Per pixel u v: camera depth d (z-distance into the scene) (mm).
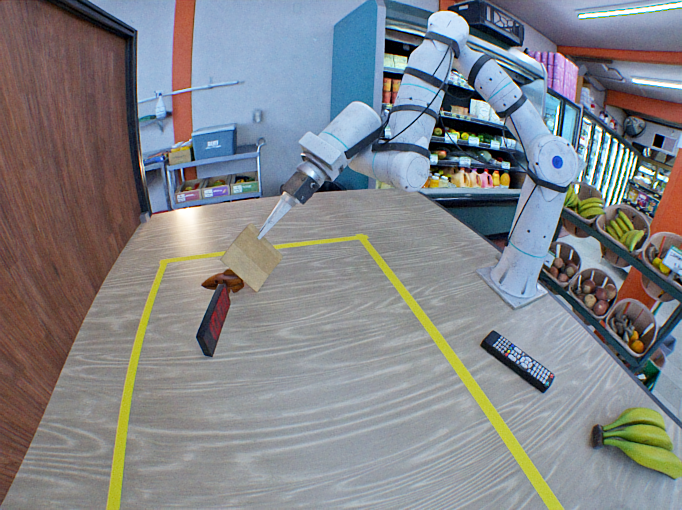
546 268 1344
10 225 238
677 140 2898
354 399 415
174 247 798
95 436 249
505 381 425
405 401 410
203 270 701
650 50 1328
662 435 173
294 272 717
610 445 239
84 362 367
